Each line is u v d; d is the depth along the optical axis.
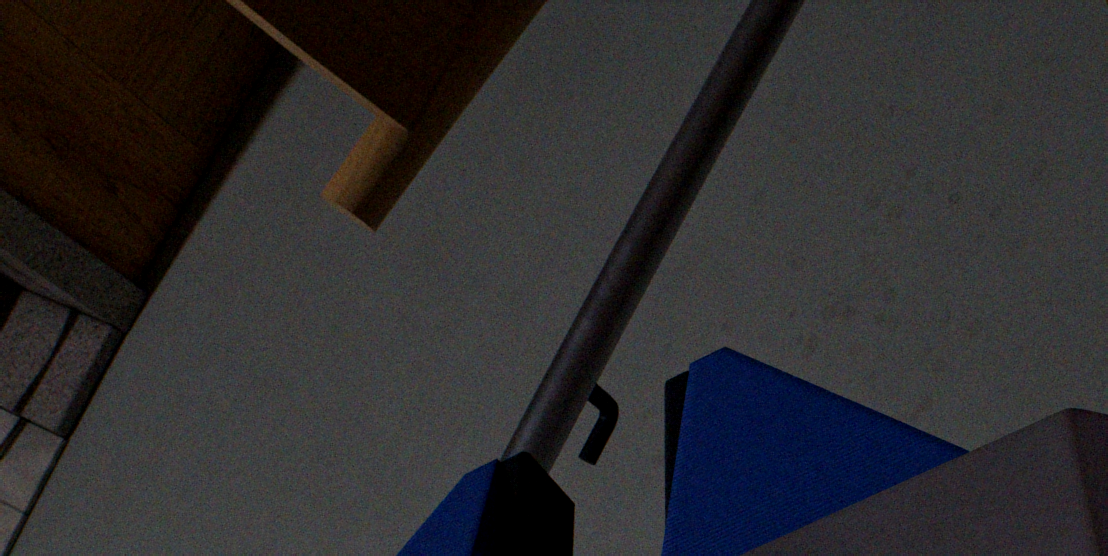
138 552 1.629
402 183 0.862
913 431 0.106
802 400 0.114
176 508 1.631
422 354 1.602
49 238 1.607
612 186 1.598
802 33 1.592
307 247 1.679
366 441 1.591
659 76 1.621
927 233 1.495
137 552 1.630
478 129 1.663
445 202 1.647
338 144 1.708
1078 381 1.418
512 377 1.567
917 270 1.487
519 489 0.125
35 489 1.681
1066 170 1.477
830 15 1.590
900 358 1.467
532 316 1.580
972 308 1.463
